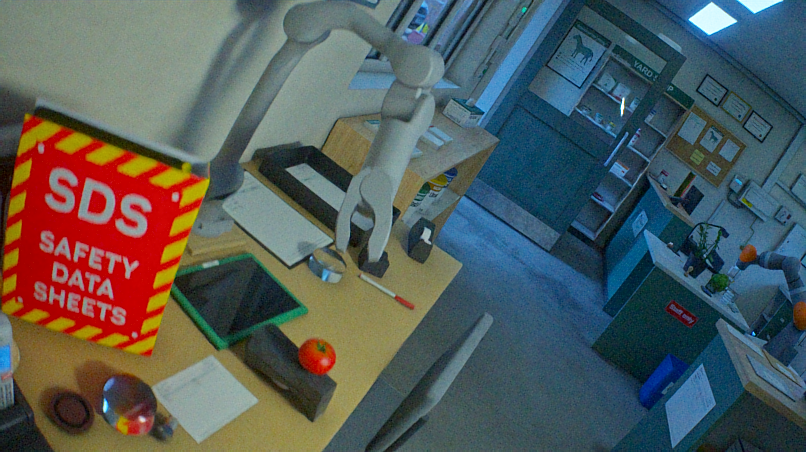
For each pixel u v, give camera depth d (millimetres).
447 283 1497
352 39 1515
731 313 3523
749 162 5782
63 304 562
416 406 921
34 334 536
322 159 1600
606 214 6172
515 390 2681
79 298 572
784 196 5781
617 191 6099
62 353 554
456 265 1633
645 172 5964
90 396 541
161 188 564
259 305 928
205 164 627
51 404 471
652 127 5808
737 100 5664
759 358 2163
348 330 1057
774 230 5880
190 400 663
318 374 798
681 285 3483
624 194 5980
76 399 514
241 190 1233
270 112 1342
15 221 475
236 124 933
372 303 1194
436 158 2086
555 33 4502
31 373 488
